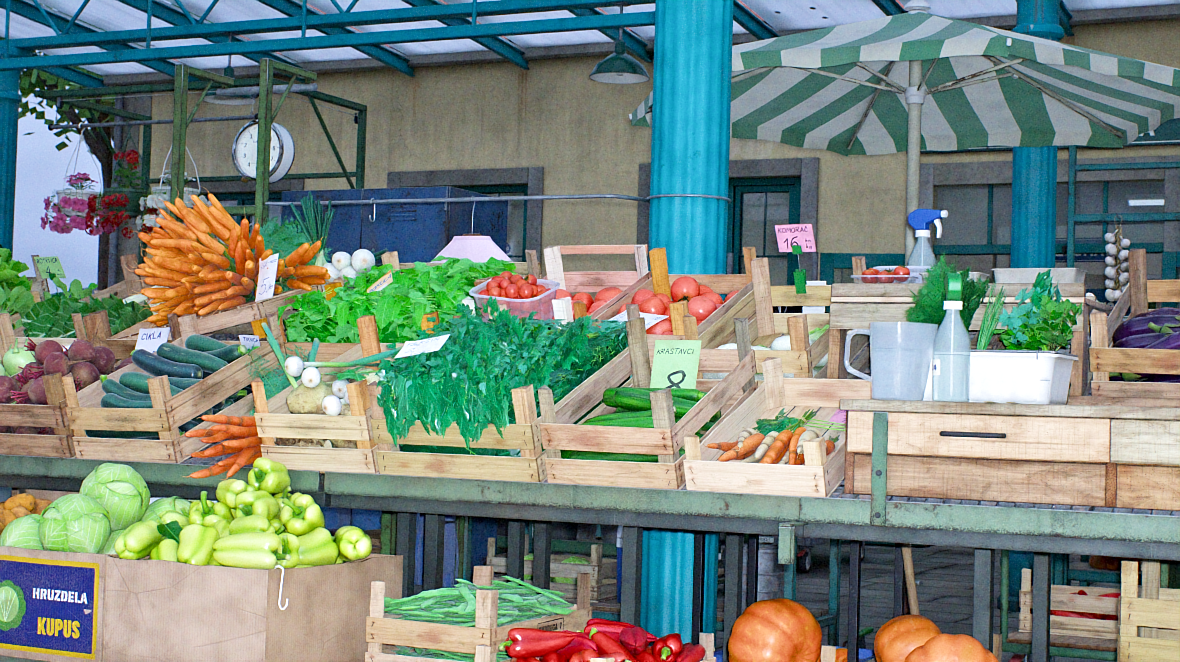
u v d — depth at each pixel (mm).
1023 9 9089
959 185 13033
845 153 7862
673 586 4953
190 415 4264
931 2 12626
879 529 3489
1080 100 7104
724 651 4633
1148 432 3252
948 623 8314
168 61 15524
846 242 13341
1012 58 6809
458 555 5518
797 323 4002
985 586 3780
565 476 3762
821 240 13427
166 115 16178
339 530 3918
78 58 10620
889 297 4028
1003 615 6169
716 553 5040
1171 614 3765
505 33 9371
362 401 3936
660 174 5035
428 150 14961
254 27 11212
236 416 4424
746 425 3932
